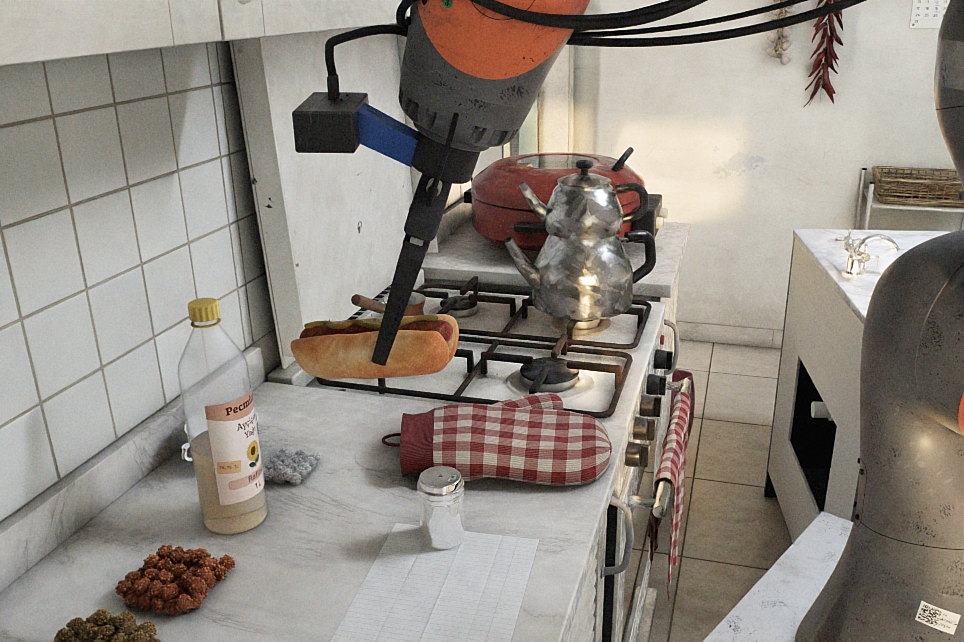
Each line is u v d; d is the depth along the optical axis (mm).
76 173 944
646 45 644
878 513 729
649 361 1517
